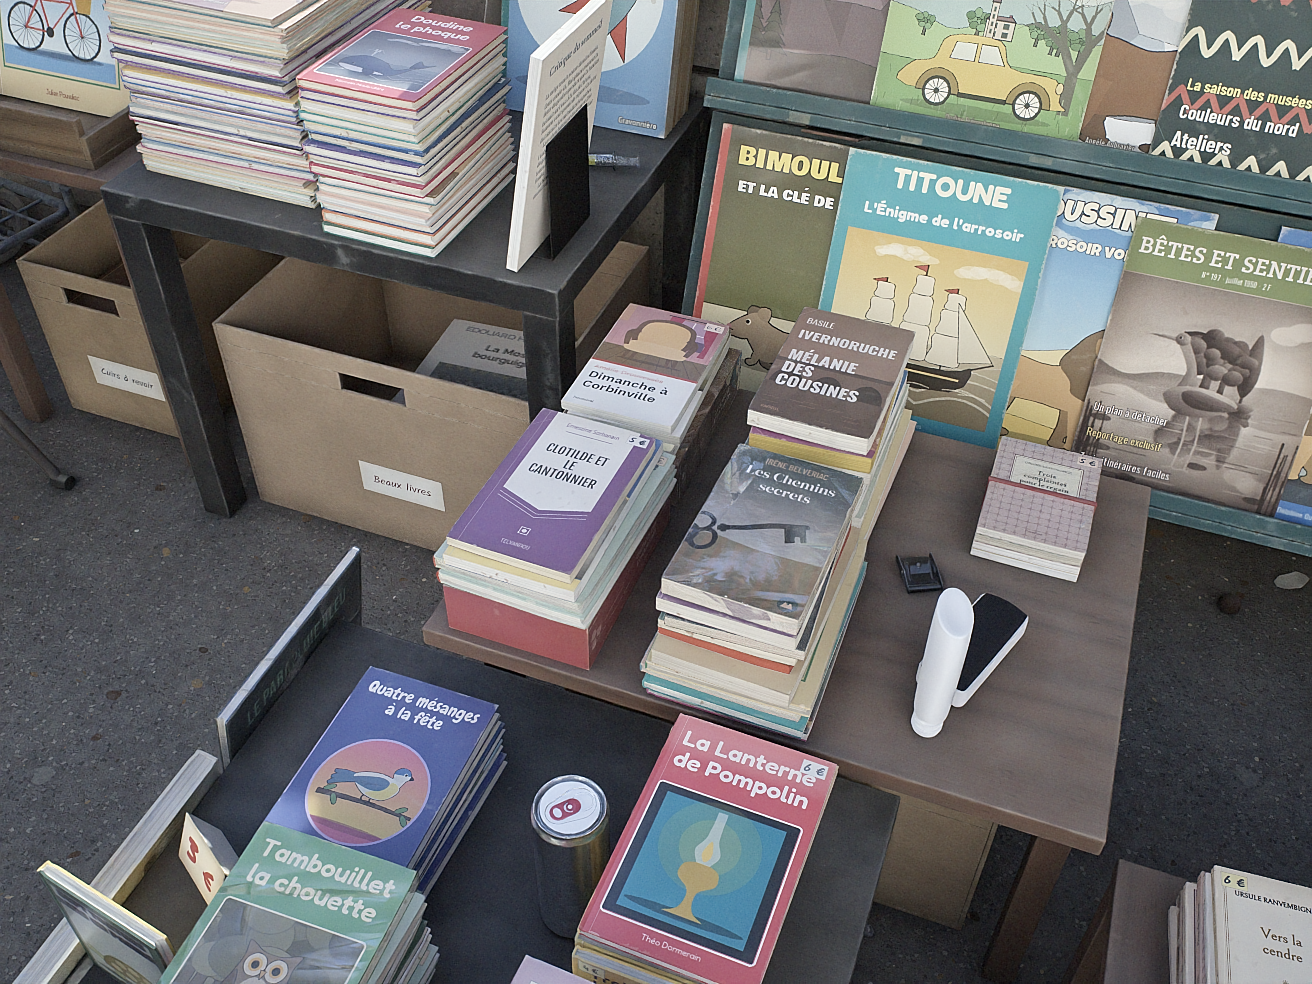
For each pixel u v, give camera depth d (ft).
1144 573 5.485
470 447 5.004
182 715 4.852
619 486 3.410
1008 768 3.155
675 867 2.817
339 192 4.240
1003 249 4.215
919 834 3.971
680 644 3.179
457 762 3.331
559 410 4.469
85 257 6.029
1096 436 4.316
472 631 3.448
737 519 3.199
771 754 3.046
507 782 3.567
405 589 5.355
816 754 3.191
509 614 3.336
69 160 4.946
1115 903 3.279
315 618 3.830
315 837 2.926
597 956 2.729
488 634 3.430
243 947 2.724
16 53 5.204
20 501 5.725
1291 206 3.828
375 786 3.273
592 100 4.251
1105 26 3.927
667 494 3.625
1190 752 4.789
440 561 3.336
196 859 3.293
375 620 5.224
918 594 3.589
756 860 2.833
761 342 4.622
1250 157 3.900
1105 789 3.113
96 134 4.891
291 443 5.402
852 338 3.773
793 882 2.794
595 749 3.654
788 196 4.424
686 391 3.811
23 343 5.895
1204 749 4.800
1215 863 4.439
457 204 4.331
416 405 4.960
